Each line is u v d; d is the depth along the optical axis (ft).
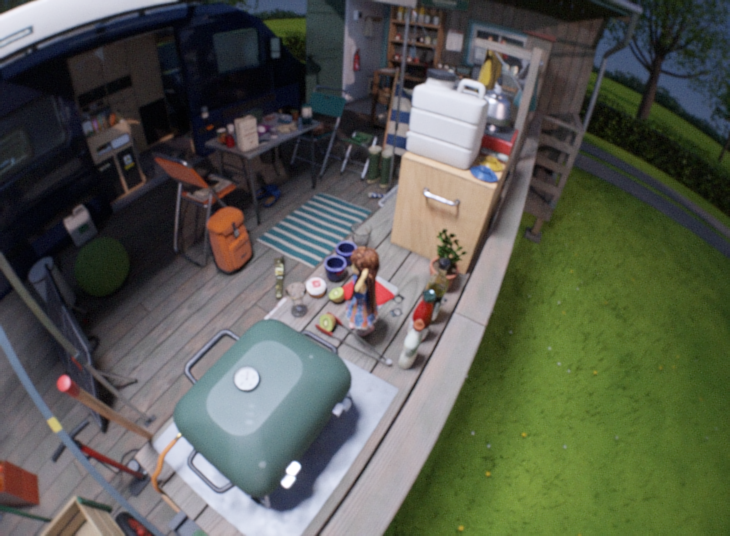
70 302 6.169
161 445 2.288
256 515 1.995
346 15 13.565
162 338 6.070
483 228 4.071
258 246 8.329
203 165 11.736
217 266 7.527
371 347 3.203
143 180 10.614
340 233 8.843
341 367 2.226
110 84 9.841
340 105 10.027
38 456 3.506
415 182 3.681
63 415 4.324
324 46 13.625
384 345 3.287
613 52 7.279
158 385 5.291
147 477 3.945
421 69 13.612
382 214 4.950
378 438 2.577
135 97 11.318
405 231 4.210
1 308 5.789
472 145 3.178
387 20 16.991
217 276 7.476
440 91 3.032
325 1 11.909
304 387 1.996
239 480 1.594
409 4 6.296
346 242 4.088
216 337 2.294
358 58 16.298
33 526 2.431
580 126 9.155
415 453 1.966
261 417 1.803
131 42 9.577
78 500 2.262
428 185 3.610
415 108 3.238
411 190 3.779
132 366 5.482
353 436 2.576
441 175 3.440
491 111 3.676
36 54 4.670
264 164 11.752
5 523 2.103
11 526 2.144
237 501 2.058
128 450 4.238
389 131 10.595
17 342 5.194
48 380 4.759
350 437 2.568
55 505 2.971
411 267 4.139
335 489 2.230
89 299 6.563
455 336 2.693
